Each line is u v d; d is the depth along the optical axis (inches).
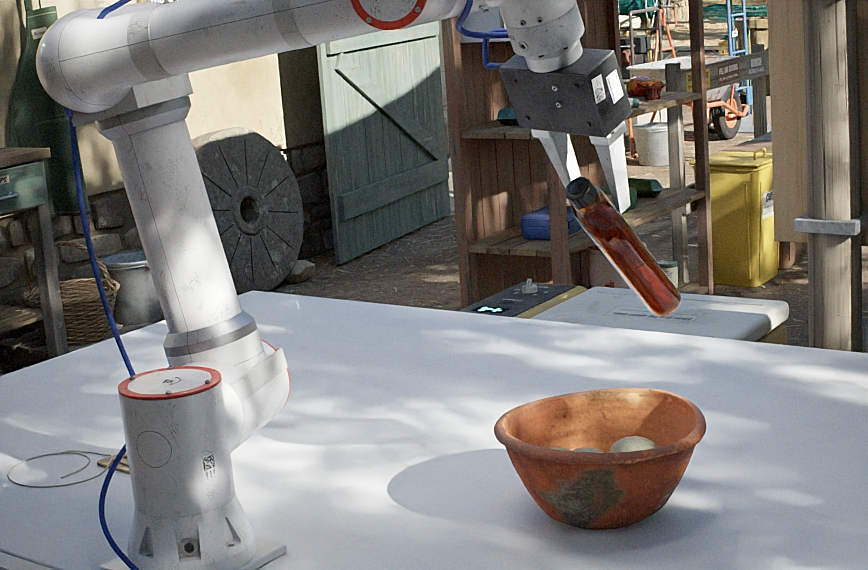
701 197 199.20
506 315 112.40
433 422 80.38
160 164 62.87
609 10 201.55
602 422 68.88
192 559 60.03
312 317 106.42
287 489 71.45
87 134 220.05
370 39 264.03
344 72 255.69
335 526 66.28
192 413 59.22
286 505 69.30
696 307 111.08
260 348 65.81
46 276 190.37
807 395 80.16
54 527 68.06
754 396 80.75
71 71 56.93
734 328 104.28
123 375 94.18
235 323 64.65
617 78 58.07
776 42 93.61
